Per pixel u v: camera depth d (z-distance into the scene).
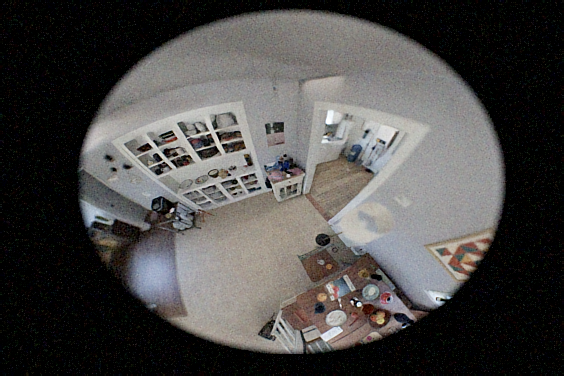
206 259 1.325
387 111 0.499
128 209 1.309
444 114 0.248
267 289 1.072
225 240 1.637
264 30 0.125
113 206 0.967
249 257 1.448
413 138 0.441
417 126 0.390
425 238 0.504
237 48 0.215
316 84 0.823
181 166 1.201
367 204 0.730
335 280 0.750
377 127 2.446
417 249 0.561
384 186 0.767
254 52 0.273
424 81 0.227
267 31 0.131
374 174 2.990
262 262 1.400
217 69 0.404
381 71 0.355
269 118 1.268
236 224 1.898
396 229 0.746
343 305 0.542
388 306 0.438
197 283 0.979
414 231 0.589
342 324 0.378
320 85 0.796
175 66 0.210
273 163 1.857
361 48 0.189
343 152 3.842
